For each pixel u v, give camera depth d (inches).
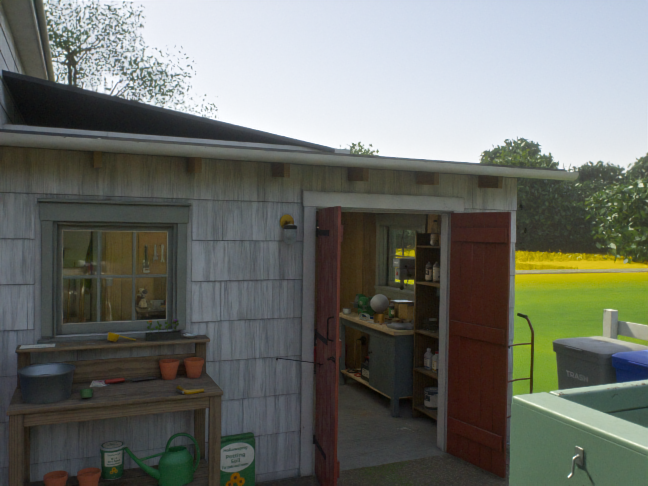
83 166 149.45
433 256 232.52
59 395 131.24
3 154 142.52
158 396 136.06
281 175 161.47
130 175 153.84
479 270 180.70
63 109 316.05
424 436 209.65
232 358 165.41
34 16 270.43
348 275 314.66
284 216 169.92
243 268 166.11
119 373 150.54
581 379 189.52
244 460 159.35
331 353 155.55
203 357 157.88
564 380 196.58
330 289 157.24
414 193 187.17
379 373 242.46
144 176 155.20
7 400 144.03
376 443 201.99
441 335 197.47
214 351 163.47
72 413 129.04
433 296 232.97
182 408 138.27
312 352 174.00
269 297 169.40
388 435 210.11
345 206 176.86
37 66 359.25
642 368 168.15
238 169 165.05
